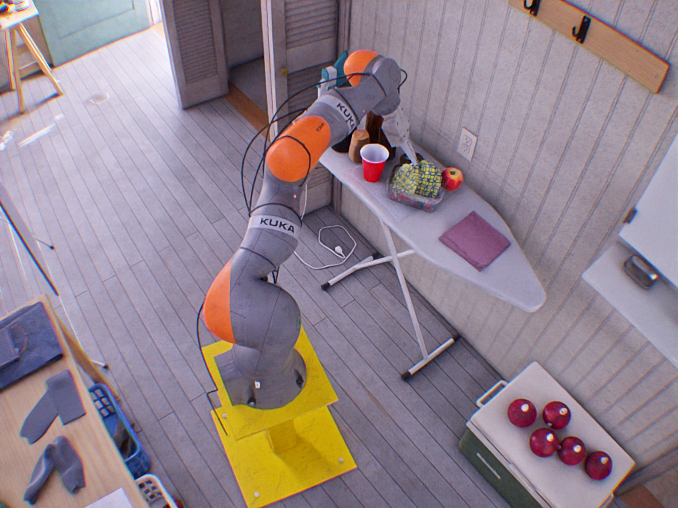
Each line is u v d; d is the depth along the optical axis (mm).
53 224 2816
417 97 1910
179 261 2685
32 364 1407
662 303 1303
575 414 1822
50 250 2697
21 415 1324
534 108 1481
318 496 1977
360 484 2014
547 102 1428
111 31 4026
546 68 1368
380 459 2083
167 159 3169
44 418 1323
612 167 1340
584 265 1604
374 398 2257
